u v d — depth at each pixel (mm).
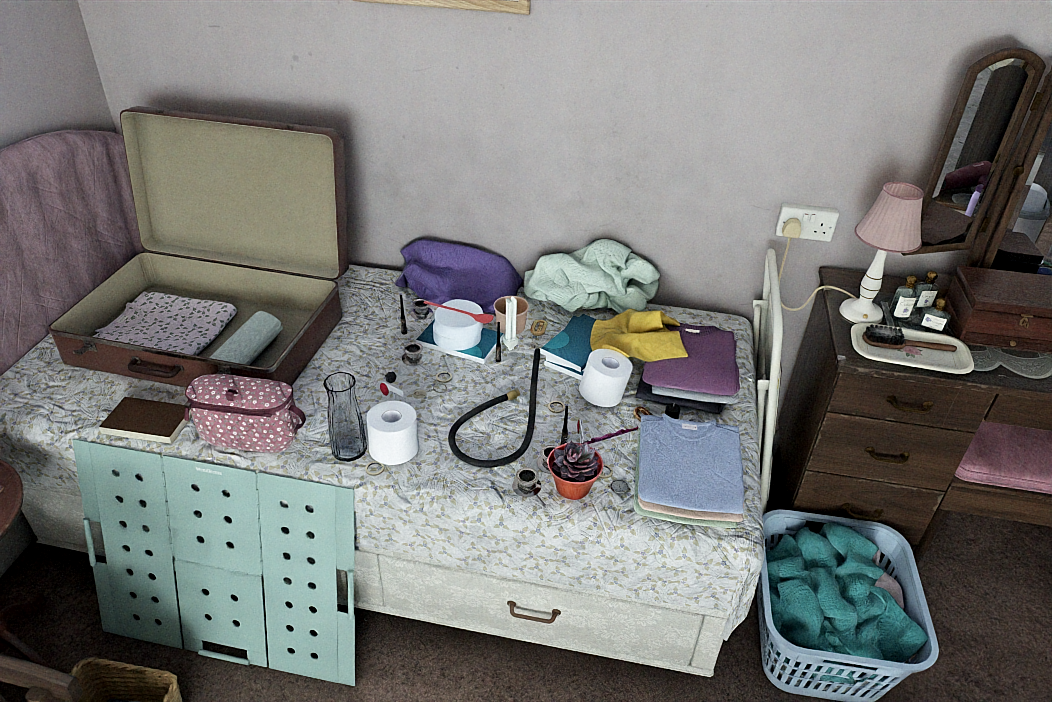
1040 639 2072
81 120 2230
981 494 1978
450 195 2281
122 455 1800
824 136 1965
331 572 1808
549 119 2083
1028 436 2036
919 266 2120
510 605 1881
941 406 1832
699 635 1832
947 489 1995
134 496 1838
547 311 2258
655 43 1914
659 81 1966
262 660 1952
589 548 1664
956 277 1928
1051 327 1807
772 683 1958
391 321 2199
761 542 1636
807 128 1962
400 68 2081
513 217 2282
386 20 2012
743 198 2106
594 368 1873
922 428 1880
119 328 2106
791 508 2136
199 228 2241
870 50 1825
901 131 1920
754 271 2230
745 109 1965
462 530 1712
